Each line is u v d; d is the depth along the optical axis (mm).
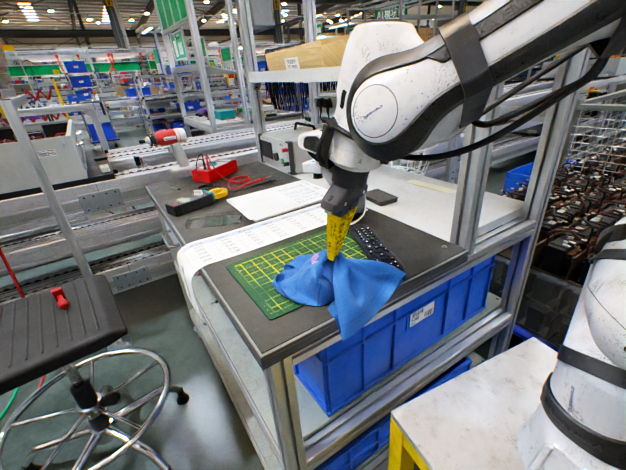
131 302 1899
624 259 327
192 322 1707
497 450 537
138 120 7684
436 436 562
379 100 314
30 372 743
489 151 644
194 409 1264
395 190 1074
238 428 1184
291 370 554
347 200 507
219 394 1314
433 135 347
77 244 1358
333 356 684
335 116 463
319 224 883
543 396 484
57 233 2115
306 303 582
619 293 303
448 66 283
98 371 1466
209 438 1160
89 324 849
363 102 325
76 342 794
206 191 1089
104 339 818
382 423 905
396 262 652
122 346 1580
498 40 261
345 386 748
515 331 1312
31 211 1374
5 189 1322
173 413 1256
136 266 1678
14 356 769
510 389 630
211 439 1157
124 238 1601
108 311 900
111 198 1509
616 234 378
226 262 740
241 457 1096
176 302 1868
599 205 1348
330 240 566
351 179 494
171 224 962
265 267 705
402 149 332
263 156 1487
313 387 784
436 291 831
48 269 2311
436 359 899
